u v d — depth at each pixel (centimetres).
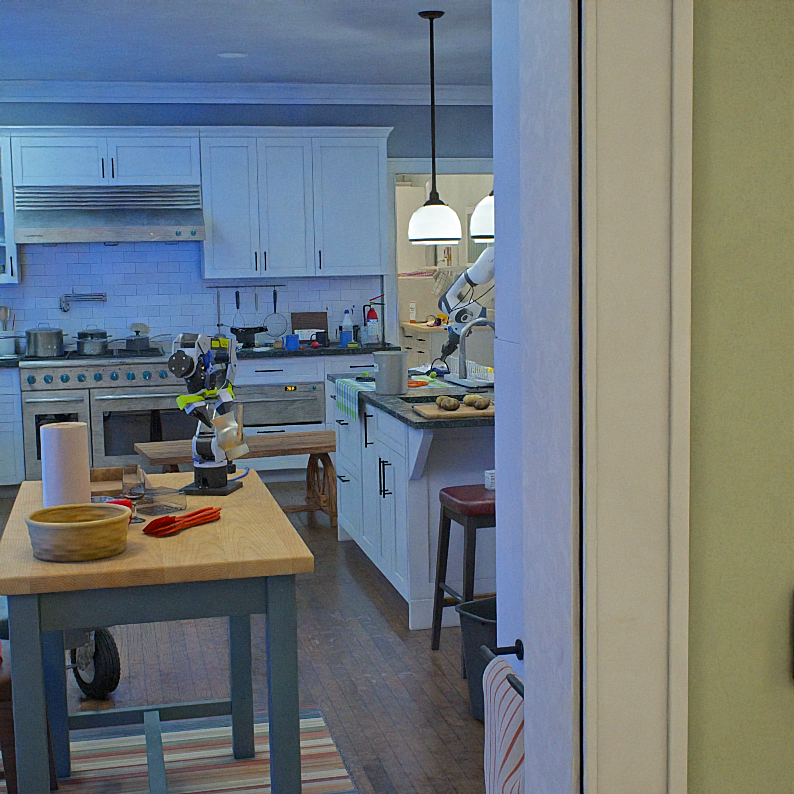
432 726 426.0
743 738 128.1
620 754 123.3
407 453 526.2
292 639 290.0
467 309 633.7
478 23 671.2
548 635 128.9
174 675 482.3
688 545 122.0
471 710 432.7
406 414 517.5
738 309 122.8
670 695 123.3
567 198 118.1
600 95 115.6
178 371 340.8
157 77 854.5
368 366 871.2
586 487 119.1
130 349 873.4
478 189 1119.4
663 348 119.7
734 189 121.3
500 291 194.5
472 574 471.5
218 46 730.3
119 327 894.2
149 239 838.4
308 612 562.9
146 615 284.1
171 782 383.5
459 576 538.0
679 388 119.9
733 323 122.8
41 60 770.3
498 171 192.8
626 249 117.8
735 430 124.1
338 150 883.4
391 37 710.5
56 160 842.8
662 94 116.9
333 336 928.8
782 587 127.2
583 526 120.0
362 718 434.5
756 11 119.8
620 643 122.0
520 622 192.1
